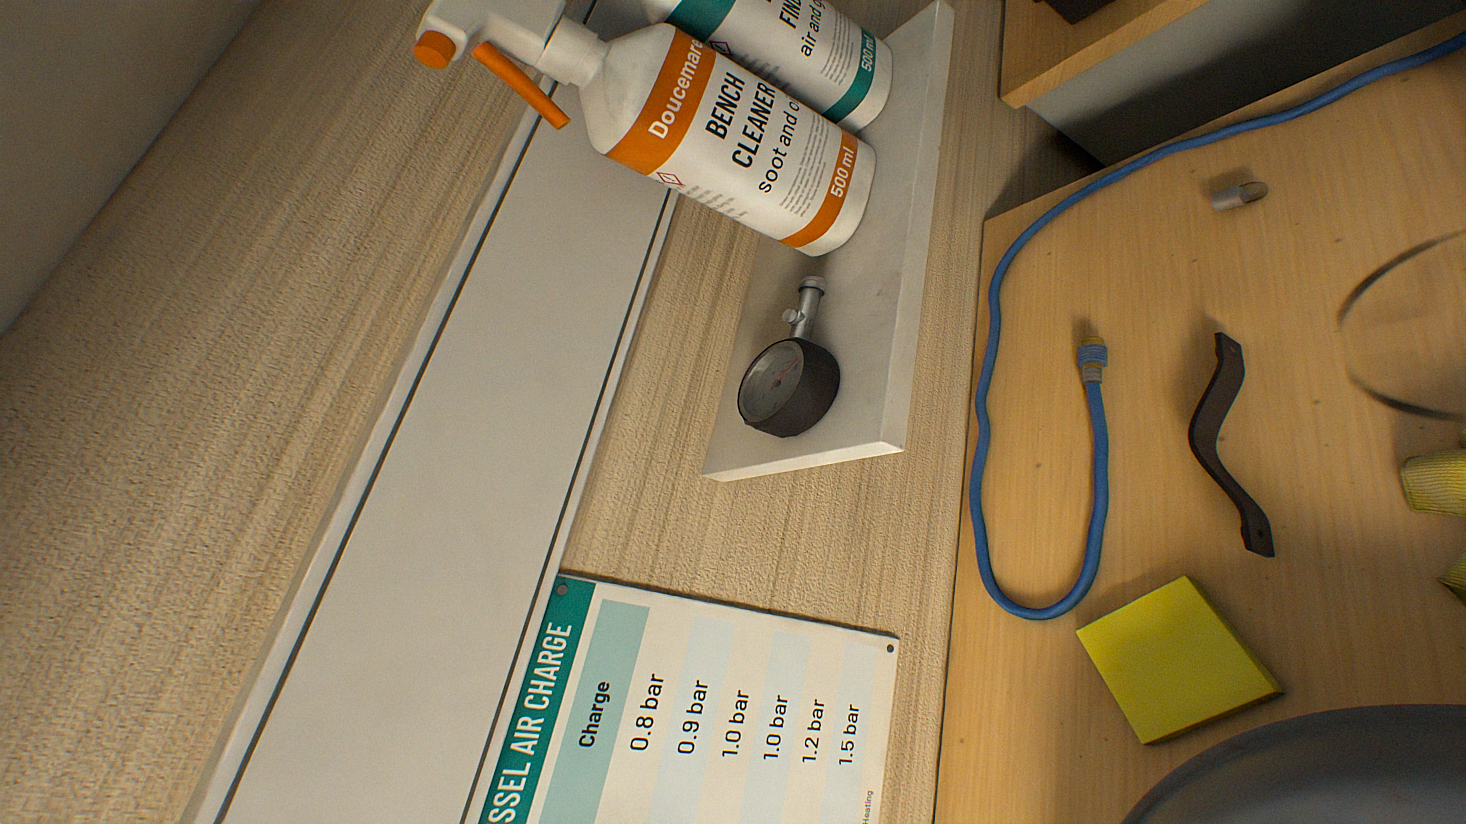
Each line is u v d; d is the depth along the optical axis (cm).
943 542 55.3
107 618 28.1
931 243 64.6
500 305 36.5
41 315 29.5
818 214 41.3
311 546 31.5
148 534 29.5
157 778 27.7
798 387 36.2
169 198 33.1
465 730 30.5
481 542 32.9
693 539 43.5
